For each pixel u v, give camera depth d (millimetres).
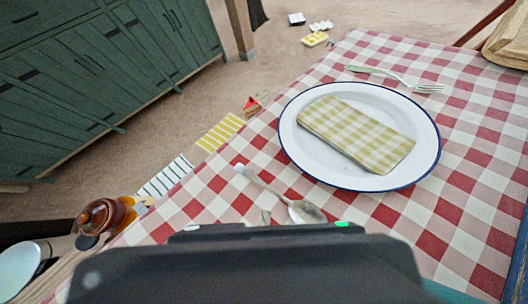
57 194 1132
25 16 678
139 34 1006
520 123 228
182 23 1139
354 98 278
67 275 470
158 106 1449
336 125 250
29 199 1141
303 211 205
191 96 1458
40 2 699
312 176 206
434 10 1629
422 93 274
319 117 262
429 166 196
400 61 317
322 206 208
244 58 1607
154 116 1392
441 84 278
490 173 202
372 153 221
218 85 1485
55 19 753
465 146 222
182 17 1116
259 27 1903
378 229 189
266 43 1721
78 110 1022
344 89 276
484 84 267
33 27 724
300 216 202
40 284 467
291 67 1479
